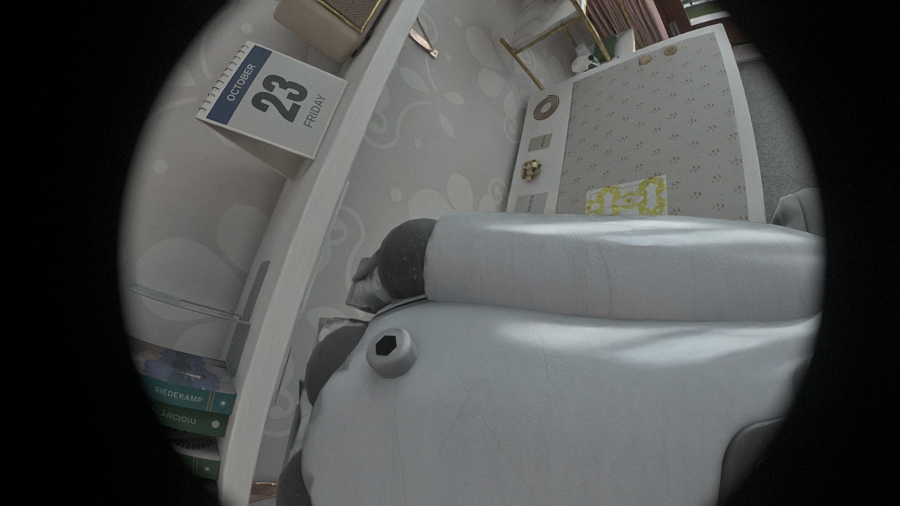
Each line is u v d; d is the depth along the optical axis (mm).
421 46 665
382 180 591
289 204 362
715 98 521
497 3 878
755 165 442
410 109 643
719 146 492
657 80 625
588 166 681
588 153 693
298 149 336
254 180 436
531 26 819
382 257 51
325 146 330
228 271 408
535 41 803
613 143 655
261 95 326
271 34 446
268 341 260
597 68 765
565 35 1194
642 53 677
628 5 1027
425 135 669
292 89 346
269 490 414
